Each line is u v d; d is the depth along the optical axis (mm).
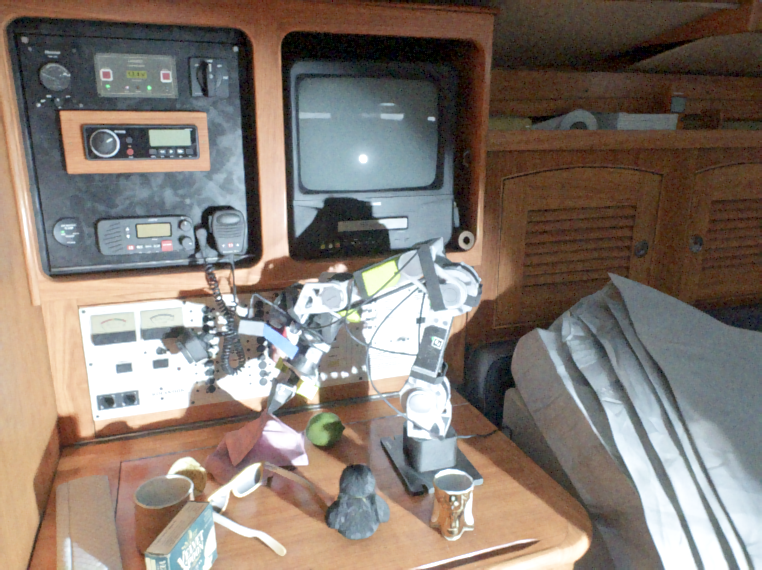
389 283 970
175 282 1054
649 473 898
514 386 1318
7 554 729
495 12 1123
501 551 858
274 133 1048
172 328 1115
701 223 1514
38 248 991
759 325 1546
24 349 901
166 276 1047
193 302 1128
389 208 1181
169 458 1078
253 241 1138
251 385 1210
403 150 1166
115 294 1025
